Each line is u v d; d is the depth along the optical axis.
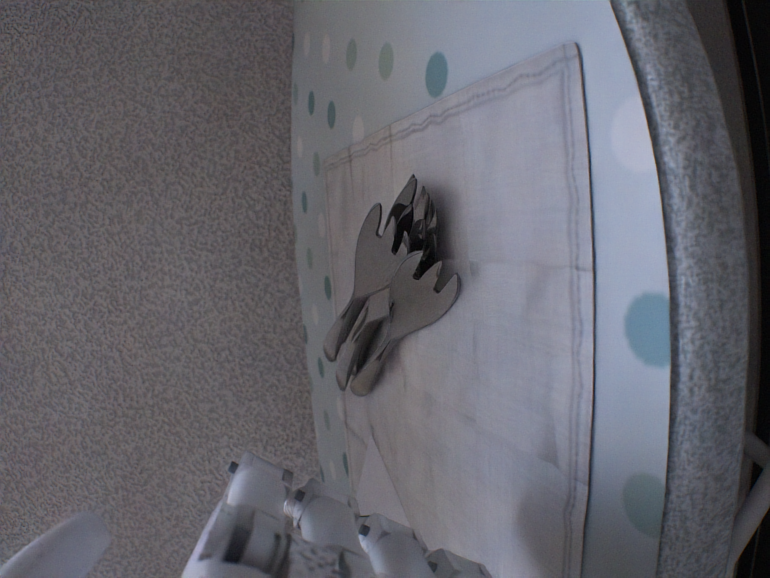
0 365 0.394
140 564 0.443
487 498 0.179
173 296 0.451
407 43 0.200
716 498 0.102
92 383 0.426
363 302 0.254
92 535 0.096
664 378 0.104
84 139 0.415
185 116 0.447
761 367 0.794
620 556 0.118
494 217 0.157
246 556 0.081
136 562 0.442
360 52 0.249
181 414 0.457
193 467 0.462
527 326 0.148
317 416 0.434
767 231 0.785
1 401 0.394
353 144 0.273
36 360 0.407
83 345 0.423
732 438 0.102
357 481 0.339
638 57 0.101
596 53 0.110
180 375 0.456
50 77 0.398
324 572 0.081
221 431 0.471
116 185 0.428
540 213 0.137
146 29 0.428
